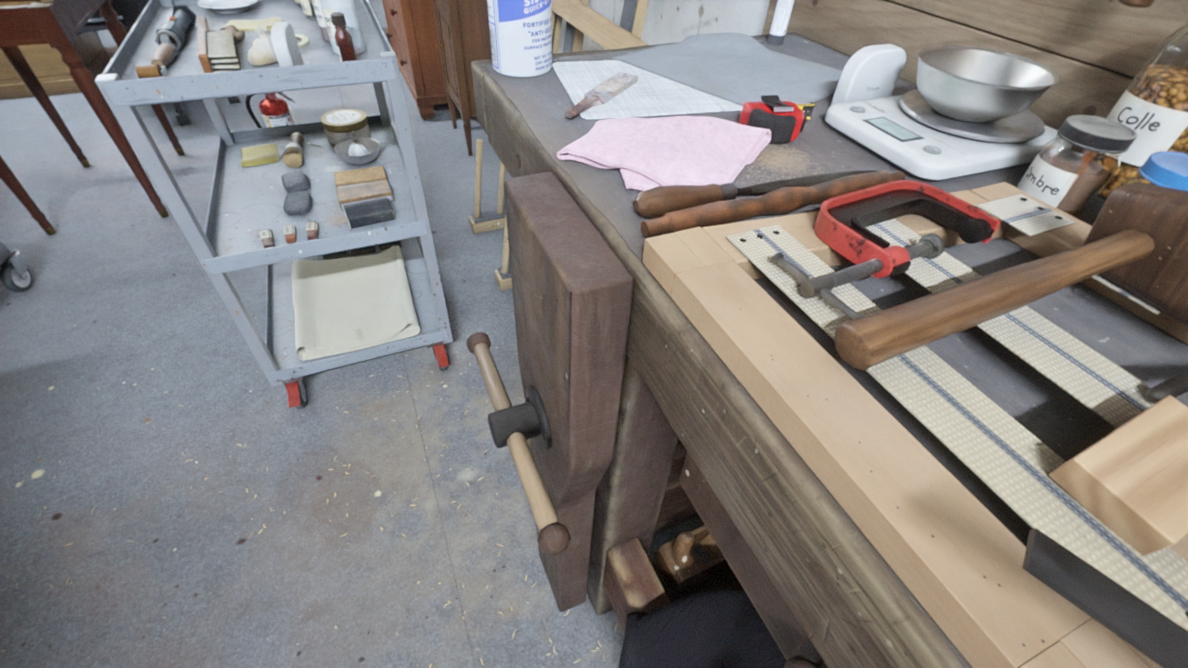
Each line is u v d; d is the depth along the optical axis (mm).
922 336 306
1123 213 363
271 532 1149
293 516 1177
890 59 632
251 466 1262
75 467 1243
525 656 997
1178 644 176
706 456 387
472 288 1772
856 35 852
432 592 1073
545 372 561
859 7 836
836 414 292
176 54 1006
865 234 399
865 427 287
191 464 1260
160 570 1084
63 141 2419
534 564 1121
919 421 319
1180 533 229
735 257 397
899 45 791
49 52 2678
